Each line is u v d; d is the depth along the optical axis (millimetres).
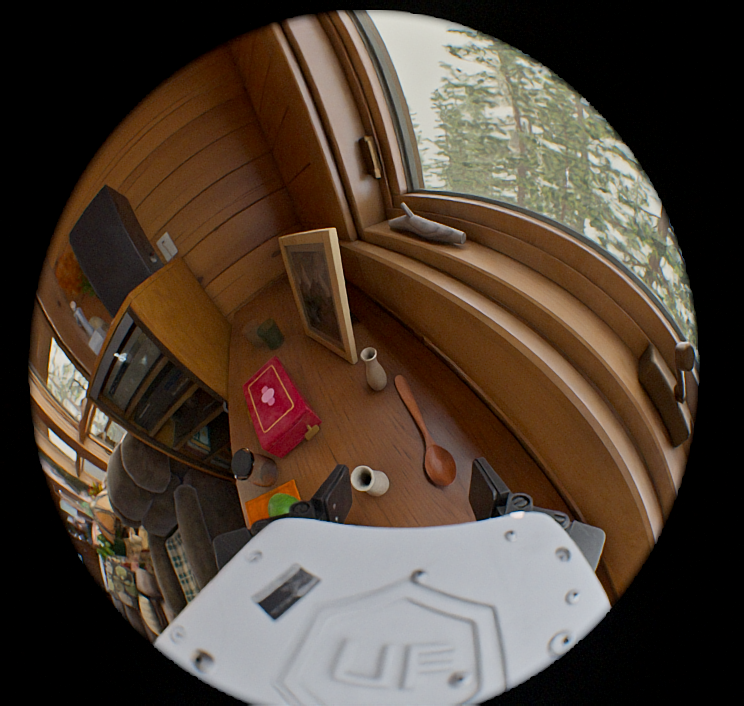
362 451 296
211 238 545
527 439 217
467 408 287
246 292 792
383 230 306
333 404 361
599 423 71
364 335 444
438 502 221
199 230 488
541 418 156
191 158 251
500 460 223
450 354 323
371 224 344
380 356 397
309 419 307
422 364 359
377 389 343
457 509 206
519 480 195
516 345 143
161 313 321
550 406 138
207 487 839
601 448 66
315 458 307
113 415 252
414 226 237
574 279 106
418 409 300
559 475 154
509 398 202
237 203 517
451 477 223
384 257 288
